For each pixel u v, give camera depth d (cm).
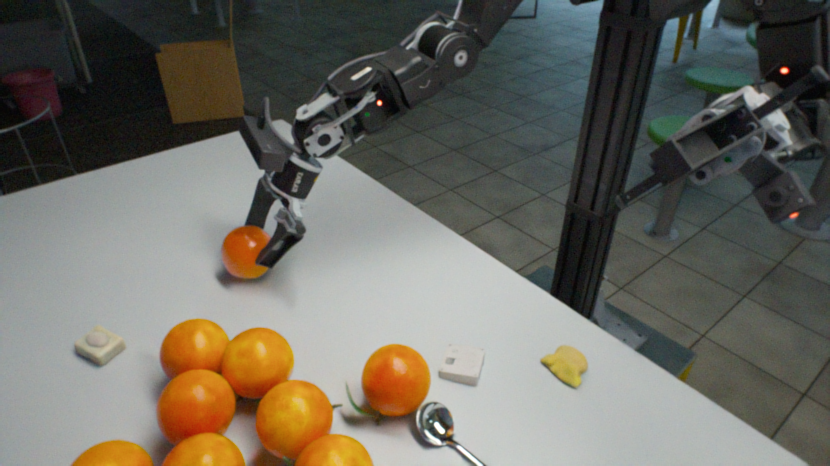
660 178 44.4
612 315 106.9
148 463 48.3
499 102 339.2
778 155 48.3
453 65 72.2
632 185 249.1
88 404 59.9
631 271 195.4
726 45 453.0
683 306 179.5
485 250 206.7
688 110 327.7
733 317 174.8
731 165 42.3
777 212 47.2
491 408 59.5
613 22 67.5
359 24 516.0
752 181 48.3
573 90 357.7
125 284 77.6
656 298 183.0
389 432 57.0
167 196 98.9
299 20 531.8
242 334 56.7
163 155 113.3
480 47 74.0
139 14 563.1
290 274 79.5
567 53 431.2
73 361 65.3
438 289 76.5
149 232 88.9
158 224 91.0
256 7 562.2
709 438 56.0
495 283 77.6
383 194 99.1
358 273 79.7
